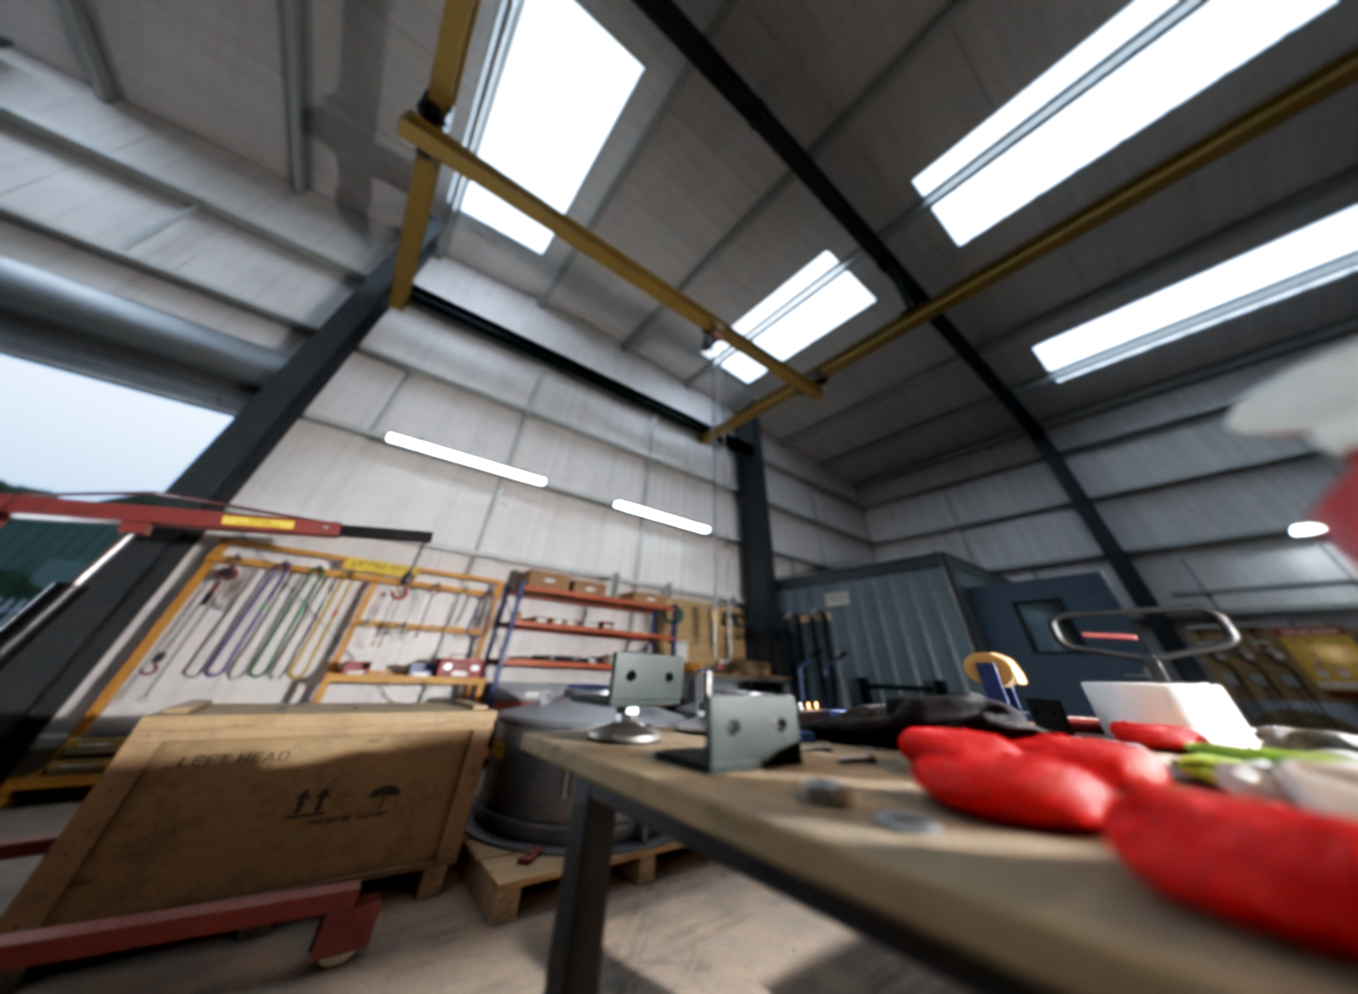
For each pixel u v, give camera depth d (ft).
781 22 12.006
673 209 17.022
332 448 12.440
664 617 15.816
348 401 13.321
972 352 20.092
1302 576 16.710
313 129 14.134
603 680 14.301
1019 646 11.989
